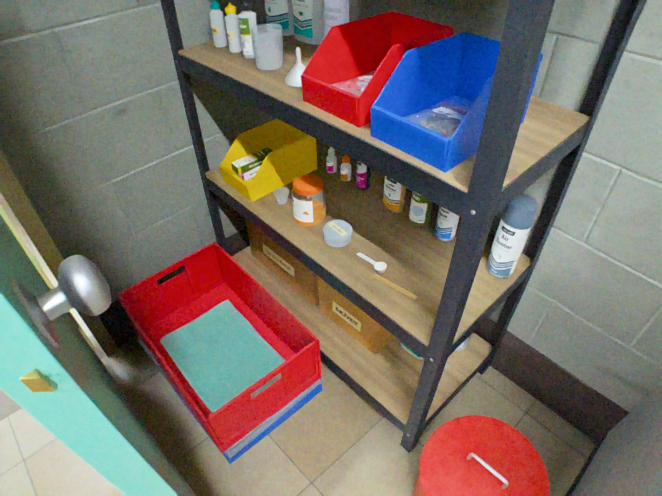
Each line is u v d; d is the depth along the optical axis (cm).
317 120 76.5
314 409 128.8
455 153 62.1
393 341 131.9
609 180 81.1
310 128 79.2
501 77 46.8
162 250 137.9
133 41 98.6
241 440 113.3
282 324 128.2
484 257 103.7
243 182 118.7
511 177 62.1
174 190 129.5
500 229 91.8
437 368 86.3
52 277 170.2
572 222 91.8
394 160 67.1
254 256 159.1
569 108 80.3
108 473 39.0
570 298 101.6
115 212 119.1
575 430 120.5
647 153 73.5
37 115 92.3
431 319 90.8
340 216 115.8
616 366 100.2
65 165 102.5
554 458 115.0
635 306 89.2
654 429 73.6
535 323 114.1
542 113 77.3
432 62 71.7
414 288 97.1
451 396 118.6
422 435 121.9
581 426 118.7
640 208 79.0
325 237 107.2
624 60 69.2
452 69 76.9
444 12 89.7
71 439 33.4
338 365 126.4
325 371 138.3
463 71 78.0
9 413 126.9
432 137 60.7
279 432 123.6
